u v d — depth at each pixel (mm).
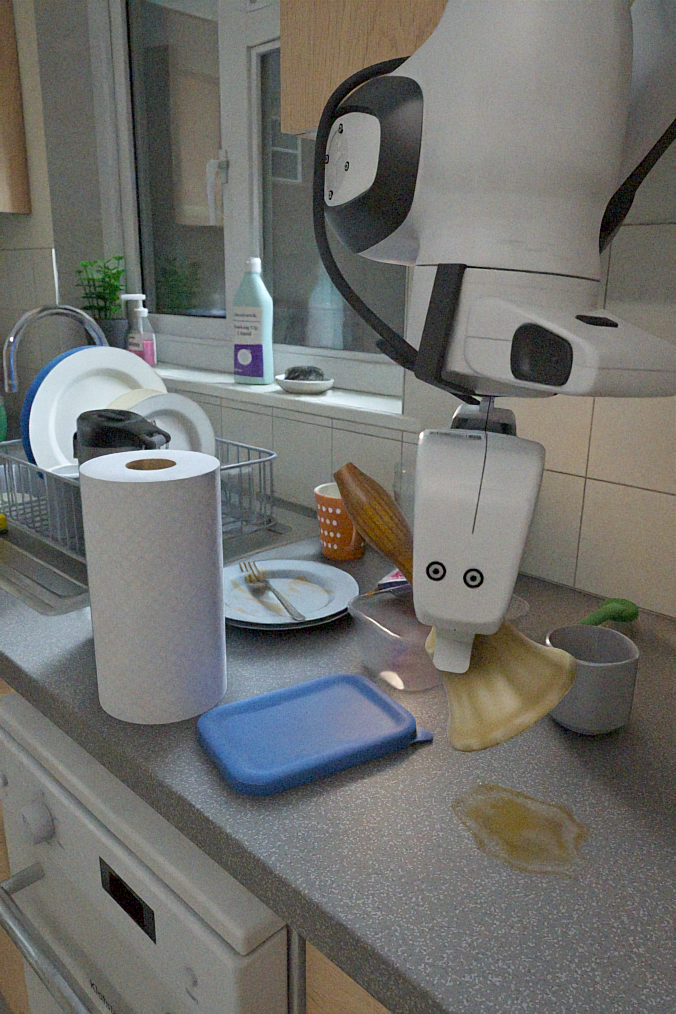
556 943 470
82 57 1784
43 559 1108
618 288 895
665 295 859
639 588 949
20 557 1115
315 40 739
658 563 926
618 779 627
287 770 613
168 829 650
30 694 788
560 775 631
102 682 708
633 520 937
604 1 306
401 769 636
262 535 1223
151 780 631
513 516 298
